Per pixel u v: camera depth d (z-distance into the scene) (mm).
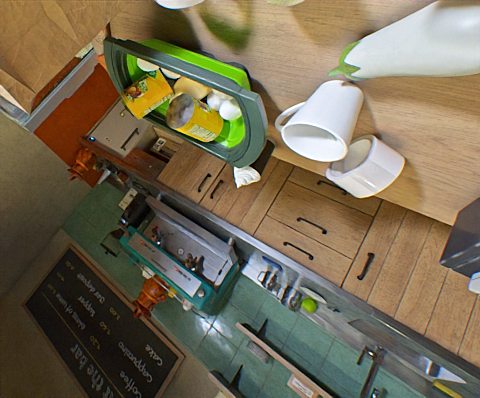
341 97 405
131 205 2387
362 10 337
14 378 2226
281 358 1563
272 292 1918
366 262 1338
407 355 1469
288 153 655
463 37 240
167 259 1820
